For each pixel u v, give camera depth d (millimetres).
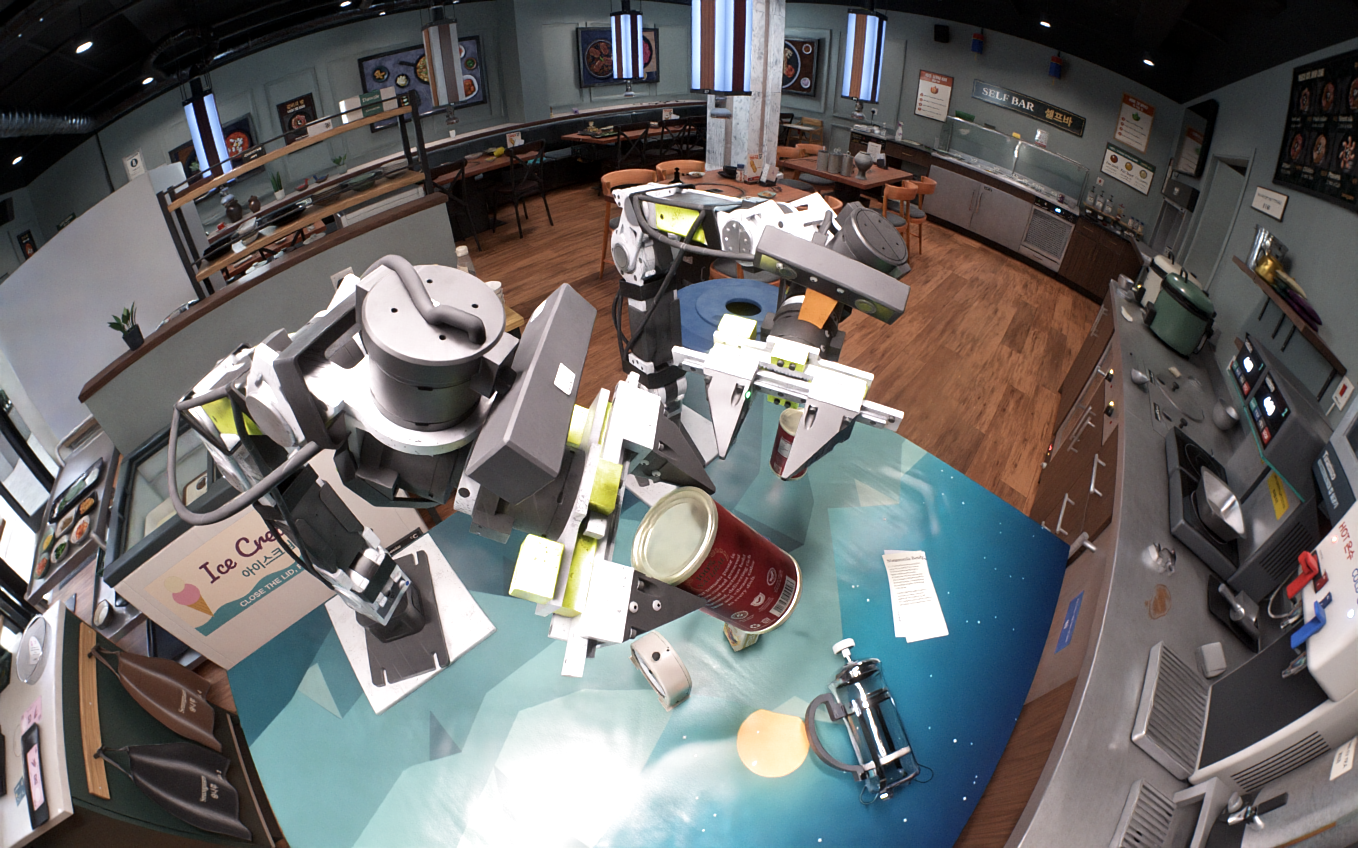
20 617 881
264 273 1172
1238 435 773
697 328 1500
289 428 212
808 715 490
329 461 1097
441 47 2897
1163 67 1708
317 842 366
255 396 198
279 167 3689
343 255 1359
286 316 1309
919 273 3591
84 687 446
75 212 1943
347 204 1346
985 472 1959
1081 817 325
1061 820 335
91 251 900
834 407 341
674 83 6684
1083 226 3233
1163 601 532
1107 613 554
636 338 689
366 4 2698
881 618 621
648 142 5682
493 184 4365
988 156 4182
